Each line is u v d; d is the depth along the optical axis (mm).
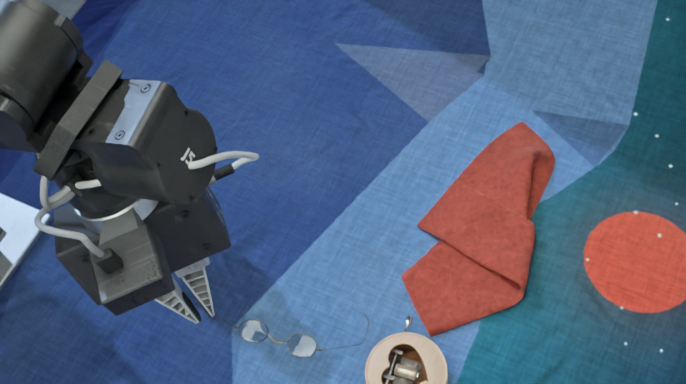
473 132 919
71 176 512
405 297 829
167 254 589
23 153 978
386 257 854
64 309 867
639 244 829
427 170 901
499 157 894
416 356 791
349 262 856
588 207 856
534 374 775
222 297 853
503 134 910
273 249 874
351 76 978
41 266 897
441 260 835
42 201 491
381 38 1002
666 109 904
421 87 958
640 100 914
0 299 882
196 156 507
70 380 826
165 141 480
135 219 536
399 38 999
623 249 828
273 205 901
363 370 796
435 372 739
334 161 921
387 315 822
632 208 849
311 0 1047
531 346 789
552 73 946
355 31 1012
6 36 453
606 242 834
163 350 831
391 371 765
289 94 975
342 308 831
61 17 475
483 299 811
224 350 823
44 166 480
